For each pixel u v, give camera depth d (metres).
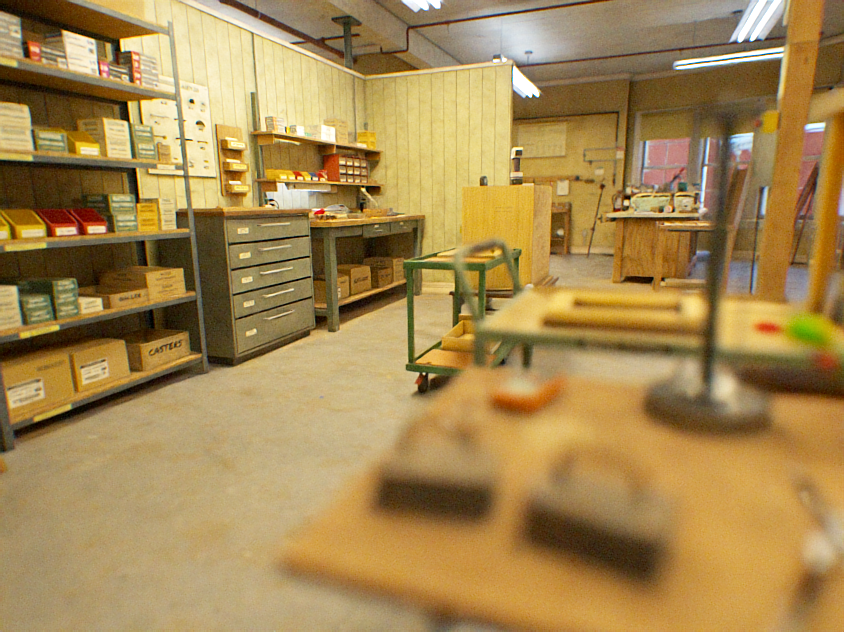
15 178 2.829
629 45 8.052
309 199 5.271
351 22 5.785
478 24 6.961
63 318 2.628
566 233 10.384
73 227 2.666
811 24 2.079
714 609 0.427
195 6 3.825
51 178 2.996
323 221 4.308
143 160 2.963
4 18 2.371
